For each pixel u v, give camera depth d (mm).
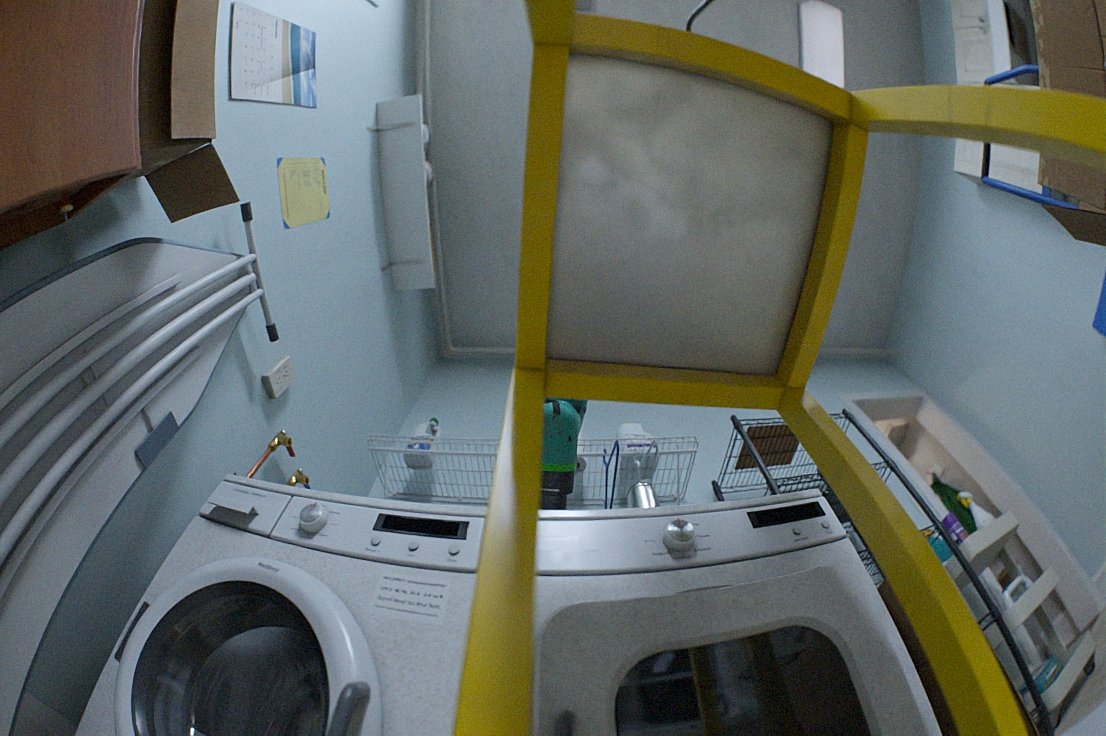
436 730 295
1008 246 1146
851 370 2371
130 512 396
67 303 237
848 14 1381
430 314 2401
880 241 2122
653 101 353
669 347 489
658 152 380
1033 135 86
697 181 392
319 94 968
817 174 375
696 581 473
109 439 311
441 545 524
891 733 183
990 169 1020
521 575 226
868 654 282
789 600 381
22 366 153
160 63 218
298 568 432
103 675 170
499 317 2481
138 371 399
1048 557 660
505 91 1842
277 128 806
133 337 388
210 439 658
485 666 170
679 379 474
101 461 293
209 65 301
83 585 238
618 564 506
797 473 1534
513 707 151
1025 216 955
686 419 1952
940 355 1876
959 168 1267
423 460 1422
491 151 2006
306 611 365
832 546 482
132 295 382
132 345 385
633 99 353
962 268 1593
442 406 2085
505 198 2135
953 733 150
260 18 576
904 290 2238
